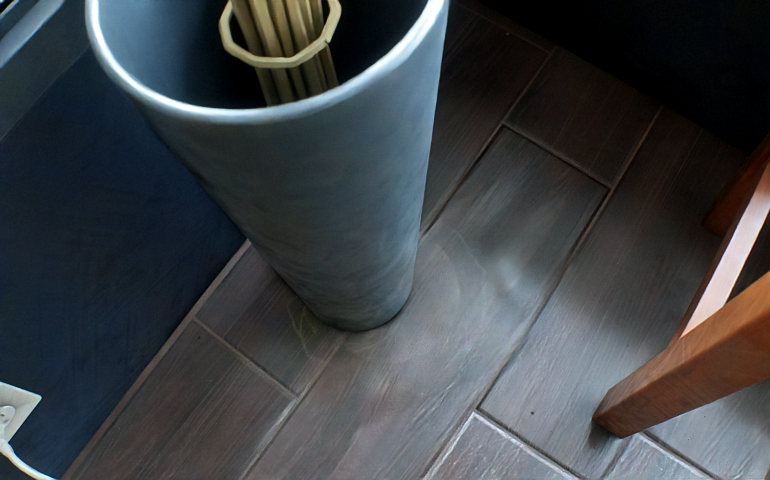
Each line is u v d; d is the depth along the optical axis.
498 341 0.794
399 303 0.772
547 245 0.835
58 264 0.561
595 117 0.898
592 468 0.732
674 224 0.836
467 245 0.840
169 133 0.350
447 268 0.830
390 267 0.612
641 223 0.839
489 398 0.769
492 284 0.820
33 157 0.473
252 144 0.336
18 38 0.414
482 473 0.738
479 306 0.811
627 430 0.695
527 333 0.795
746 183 0.712
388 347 0.798
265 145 0.337
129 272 0.665
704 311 0.591
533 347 0.788
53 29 0.428
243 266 0.844
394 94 0.346
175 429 0.772
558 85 0.919
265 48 0.391
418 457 0.748
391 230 0.526
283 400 0.780
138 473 0.753
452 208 0.859
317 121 0.326
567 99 0.911
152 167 0.609
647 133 0.888
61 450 0.720
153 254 0.687
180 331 0.819
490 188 0.867
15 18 0.416
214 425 0.772
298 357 0.798
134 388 0.795
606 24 0.847
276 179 0.377
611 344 0.784
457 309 0.811
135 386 0.796
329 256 0.518
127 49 0.384
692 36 0.767
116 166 0.563
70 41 0.447
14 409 0.594
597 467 0.732
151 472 0.753
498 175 0.873
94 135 0.519
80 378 0.683
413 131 0.410
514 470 0.737
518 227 0.845
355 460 0.750
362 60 0.557
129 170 0.582
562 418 0.756
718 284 0.599
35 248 0.525
